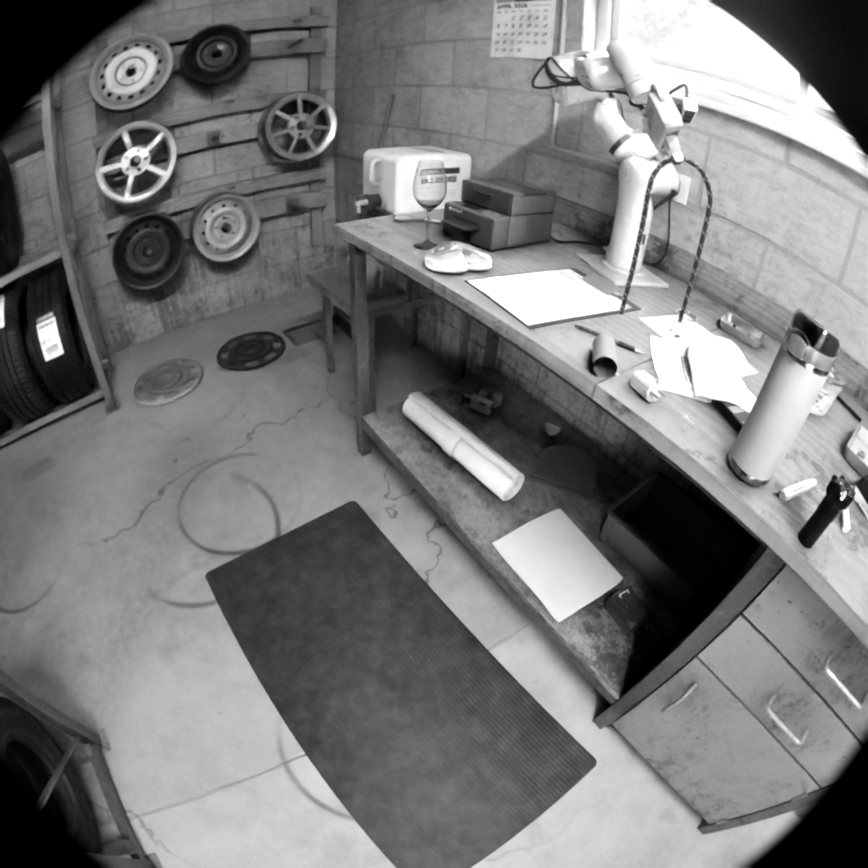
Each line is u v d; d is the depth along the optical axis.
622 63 0.565
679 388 0.722
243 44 1.591
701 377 0.725
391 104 1.836
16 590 1.229
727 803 0.704
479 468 1.467
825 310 0.799
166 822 0.802
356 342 1.529
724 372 0.734
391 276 2.498
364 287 1.412
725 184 0.896
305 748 1.045
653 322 0.906
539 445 1.664
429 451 1.617
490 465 1.451
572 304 0.919
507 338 0.855
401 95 1.781
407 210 1.596
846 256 0.687
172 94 1.688
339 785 0.975
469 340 2.141
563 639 1.128
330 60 2.042
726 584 1.277
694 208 1.015
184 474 1.745
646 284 1.056
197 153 2.017
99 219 1.891
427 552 1.555
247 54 1.624
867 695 0.387
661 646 1.095
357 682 1.206
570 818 0.909
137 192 1.946
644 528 1.393
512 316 0.865
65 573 1.334
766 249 0.885
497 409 1.802
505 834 0.883
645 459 1.522
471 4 1.191
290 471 1.792
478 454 1.483
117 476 1.708
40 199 1.570
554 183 1.382
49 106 0.973
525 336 0.813
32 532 1.436
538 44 1.102
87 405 2.049
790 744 0.541
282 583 1.427
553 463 1.573
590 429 1.709
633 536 1.229
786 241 0.822
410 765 1.033
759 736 0.613
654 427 0.646
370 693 1.184
